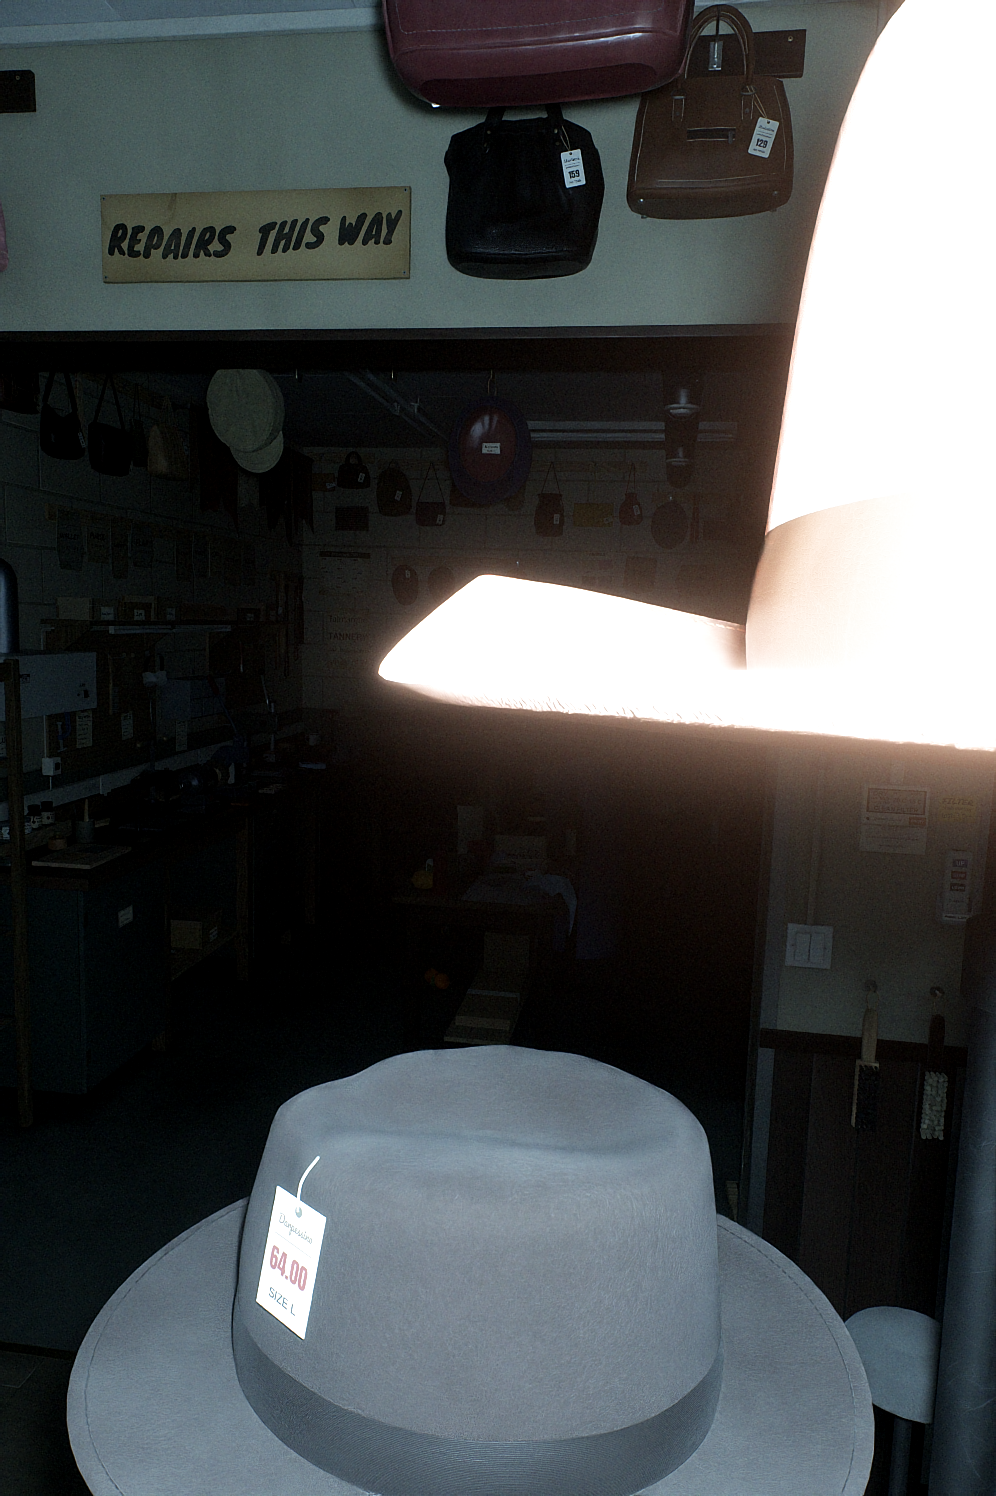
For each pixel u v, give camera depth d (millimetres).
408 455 6895
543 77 847
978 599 122
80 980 3594
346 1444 384
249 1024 4530
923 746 66
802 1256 2088
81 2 1911
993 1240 398
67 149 2033
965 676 124
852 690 62
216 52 1963
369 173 1946
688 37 842
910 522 132
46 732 4269
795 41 1787
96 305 2064
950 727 58
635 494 6595
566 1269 373
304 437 6606
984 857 1928
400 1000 4863
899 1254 2057
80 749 4492
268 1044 4329
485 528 6878
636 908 6535
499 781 4769
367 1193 386
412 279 1959
